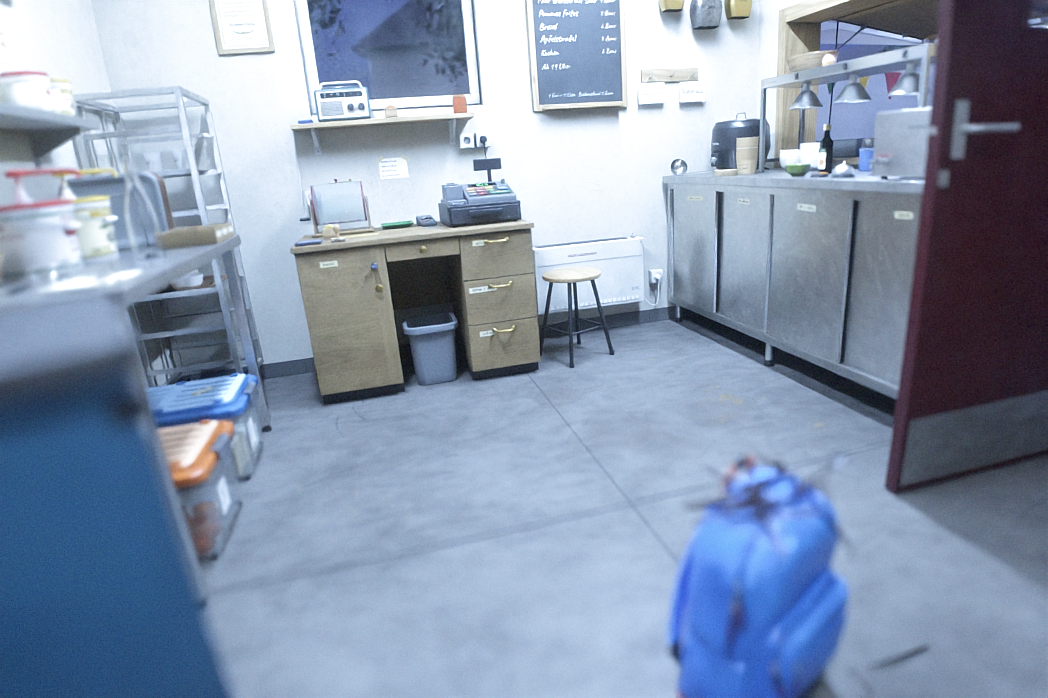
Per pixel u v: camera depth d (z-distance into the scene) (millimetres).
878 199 2004
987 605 1275
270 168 2915
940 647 1182
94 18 2536
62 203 1493
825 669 1163
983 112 1412
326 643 1335
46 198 1989
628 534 1653
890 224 2011
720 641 996
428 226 2934
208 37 2683
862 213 2125
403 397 2788
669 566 1509
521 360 2923
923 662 1152
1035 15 2686
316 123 2761
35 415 467
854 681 1128
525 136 3198
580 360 3112
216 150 2753
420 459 2177
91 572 515
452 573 1547
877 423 2170
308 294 2570
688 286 3418
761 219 2710
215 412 1979
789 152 2930
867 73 2509
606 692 1159
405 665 1260
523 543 1650
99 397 496
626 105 3272
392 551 1655
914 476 1714
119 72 2626
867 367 2212
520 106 3146
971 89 1385
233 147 2844
